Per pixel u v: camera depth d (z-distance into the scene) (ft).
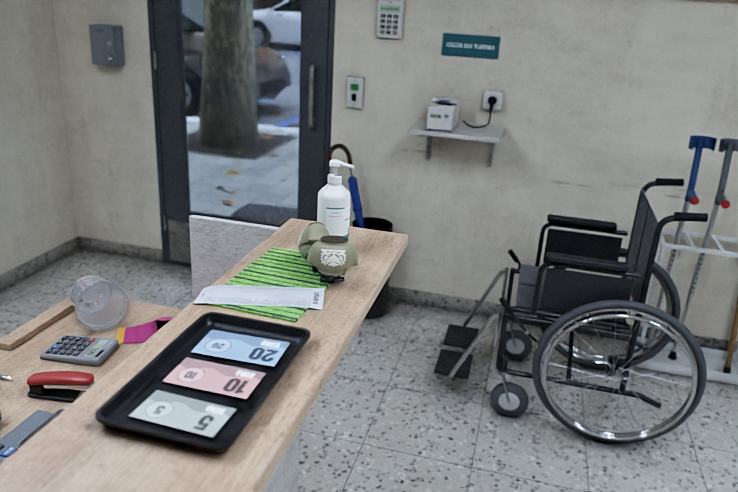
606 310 7.682
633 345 7.884
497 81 9.996
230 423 2.805
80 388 4.510
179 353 3.292
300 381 3.137
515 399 8.514
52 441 2.648
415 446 7.997
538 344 8.046
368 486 7.317
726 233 9.871
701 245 10.021
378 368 9.578
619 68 9.502
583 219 9.044
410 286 11.511
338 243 3.996
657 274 9.158
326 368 3.267
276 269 4.294
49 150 11.912
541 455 7.961
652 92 9.494
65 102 12.083
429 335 10.564
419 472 7.572
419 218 11.050
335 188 4.519
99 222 12.780
